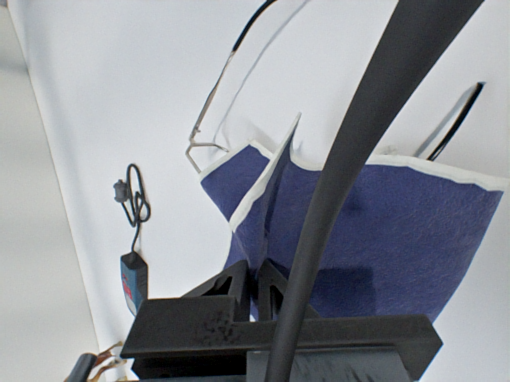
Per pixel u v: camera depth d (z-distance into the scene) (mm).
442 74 131
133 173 398
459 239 122
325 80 171
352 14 153
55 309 736
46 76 618
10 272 675
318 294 139
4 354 663
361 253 130
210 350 69
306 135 188
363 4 148
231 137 240
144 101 334
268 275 117
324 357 67
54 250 742
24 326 690
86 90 465
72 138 580
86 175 563
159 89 306
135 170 379
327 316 141
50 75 595
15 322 678
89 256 679
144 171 372
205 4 230
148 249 414
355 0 150
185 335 72
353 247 129
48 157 746
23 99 717
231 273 112
